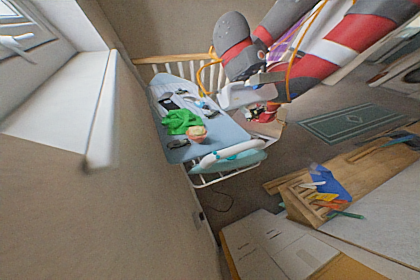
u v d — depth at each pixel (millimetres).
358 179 768
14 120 193
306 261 424
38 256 78
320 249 450
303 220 678
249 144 273
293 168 1204
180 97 645
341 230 516
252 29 1610
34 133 173
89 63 417
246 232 709
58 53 400
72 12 435
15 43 249
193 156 379
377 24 196
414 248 349
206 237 631
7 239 71
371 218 517
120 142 250
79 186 125
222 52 254
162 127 472
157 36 1321
